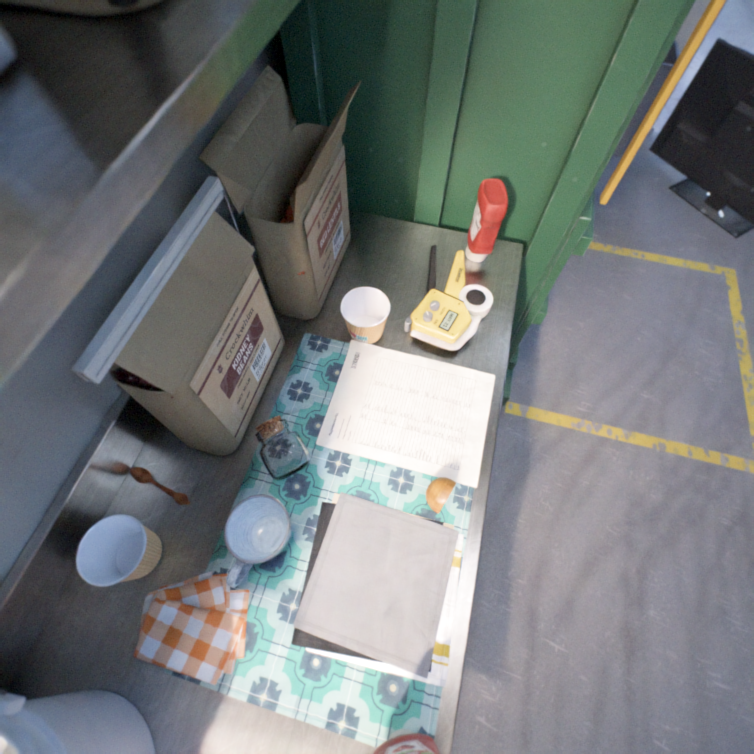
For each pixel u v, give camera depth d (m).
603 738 1.225
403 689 0.568
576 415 1.704
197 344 0.534
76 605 0.613
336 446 0.727
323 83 0.829
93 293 0.580
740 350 1.855
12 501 0.533
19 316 0.192
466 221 1.021
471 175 0.914
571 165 0.807
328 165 0.711
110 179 0.223
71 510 0.599
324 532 0.659
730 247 2.147
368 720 0.552
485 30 0.687
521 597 1.395
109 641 0.592
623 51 0.639
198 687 0.568
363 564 0.636
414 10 0.689
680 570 1.437
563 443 1.648
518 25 0.670
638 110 2.243
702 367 1.814
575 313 1.944
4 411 0.495
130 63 0.270
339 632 0.595
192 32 0.289
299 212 0.634
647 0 0.584
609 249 2.134
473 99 0.781
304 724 0.550
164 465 0.711
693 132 2.190
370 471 0.708
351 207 1.079
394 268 0.920
